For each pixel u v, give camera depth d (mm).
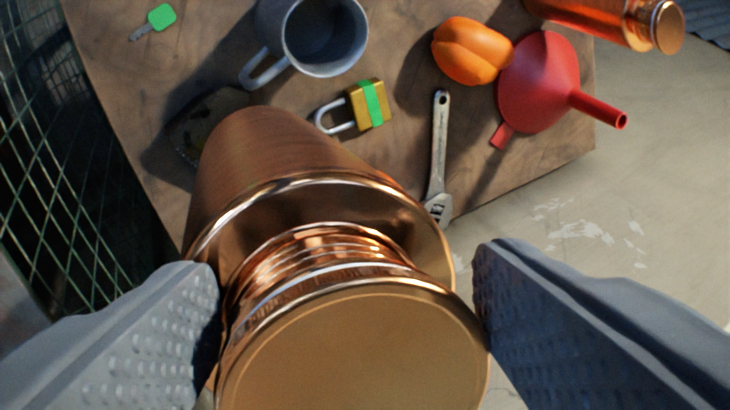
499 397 508
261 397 92
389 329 95
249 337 87
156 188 524
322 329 91
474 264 115
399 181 647
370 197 125
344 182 123
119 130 476
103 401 55
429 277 99
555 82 591
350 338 93
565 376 63
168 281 93
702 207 639
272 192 118
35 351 55
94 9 404
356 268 93
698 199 655
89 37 416
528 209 740
